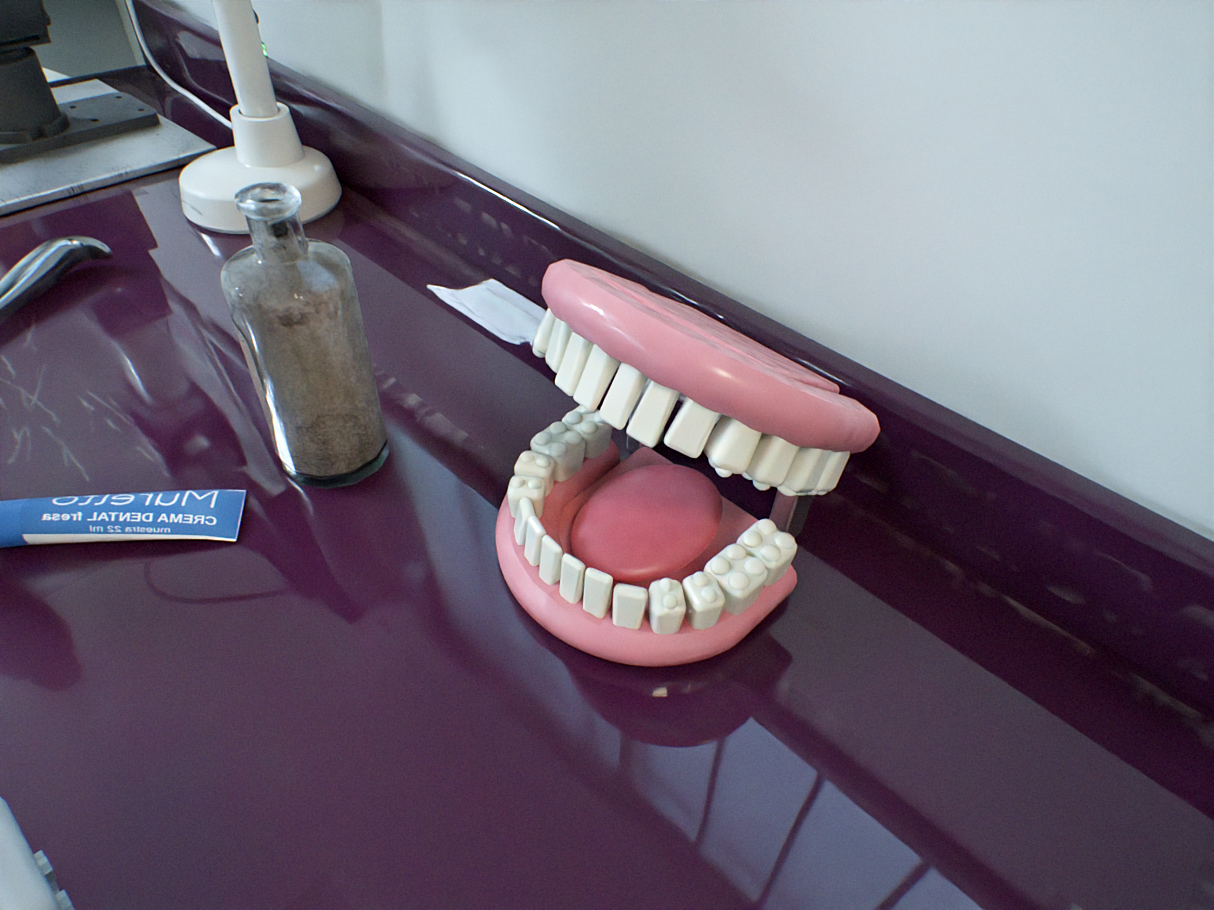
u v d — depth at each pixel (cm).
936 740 33.4
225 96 75.2
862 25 35.1
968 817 31.1
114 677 32.9
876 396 39.8
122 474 41.3
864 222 39.4
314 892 27.5
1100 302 33.8
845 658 36.0
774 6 37.5
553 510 39.1
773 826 30.2
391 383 48.4
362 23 60.6
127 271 55.3
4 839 8.2
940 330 39.4
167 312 52.1
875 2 34.3
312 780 30.3
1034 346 36.6
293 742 31.3
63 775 29.8
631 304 28.3
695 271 48.9
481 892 27.8
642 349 27.4
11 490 39.9
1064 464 38.3
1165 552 33.5
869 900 28.6
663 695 33.9
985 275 36.5
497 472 43.3
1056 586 37.8
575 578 33.7
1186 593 33.7
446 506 41.2
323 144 66.7
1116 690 35.9
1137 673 36.6
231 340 50.4
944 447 38.4
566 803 30.3
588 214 53.2
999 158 33.8
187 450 42.9
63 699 32.0
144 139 69.2
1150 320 32.8
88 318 51.0
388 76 61.6
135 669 33.2
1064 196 32.8
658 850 29.3
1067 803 31.8
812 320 44.5
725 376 26.9
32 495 39.8
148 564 37.2
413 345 51.5
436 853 28.7
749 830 30.0
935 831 30.6
